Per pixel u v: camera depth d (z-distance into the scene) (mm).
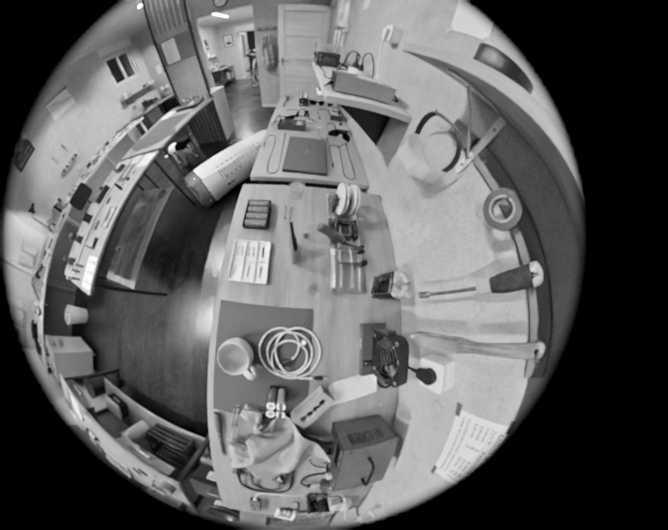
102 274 1089
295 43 1358
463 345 122
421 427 129
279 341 333
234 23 2199
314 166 631
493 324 103
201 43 1228
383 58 337
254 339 332
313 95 2252
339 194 444
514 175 80
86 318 787
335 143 759
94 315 855
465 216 193
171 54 697
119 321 911
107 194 652
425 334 211
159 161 1925
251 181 1660
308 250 438
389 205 480
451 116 177
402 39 194
